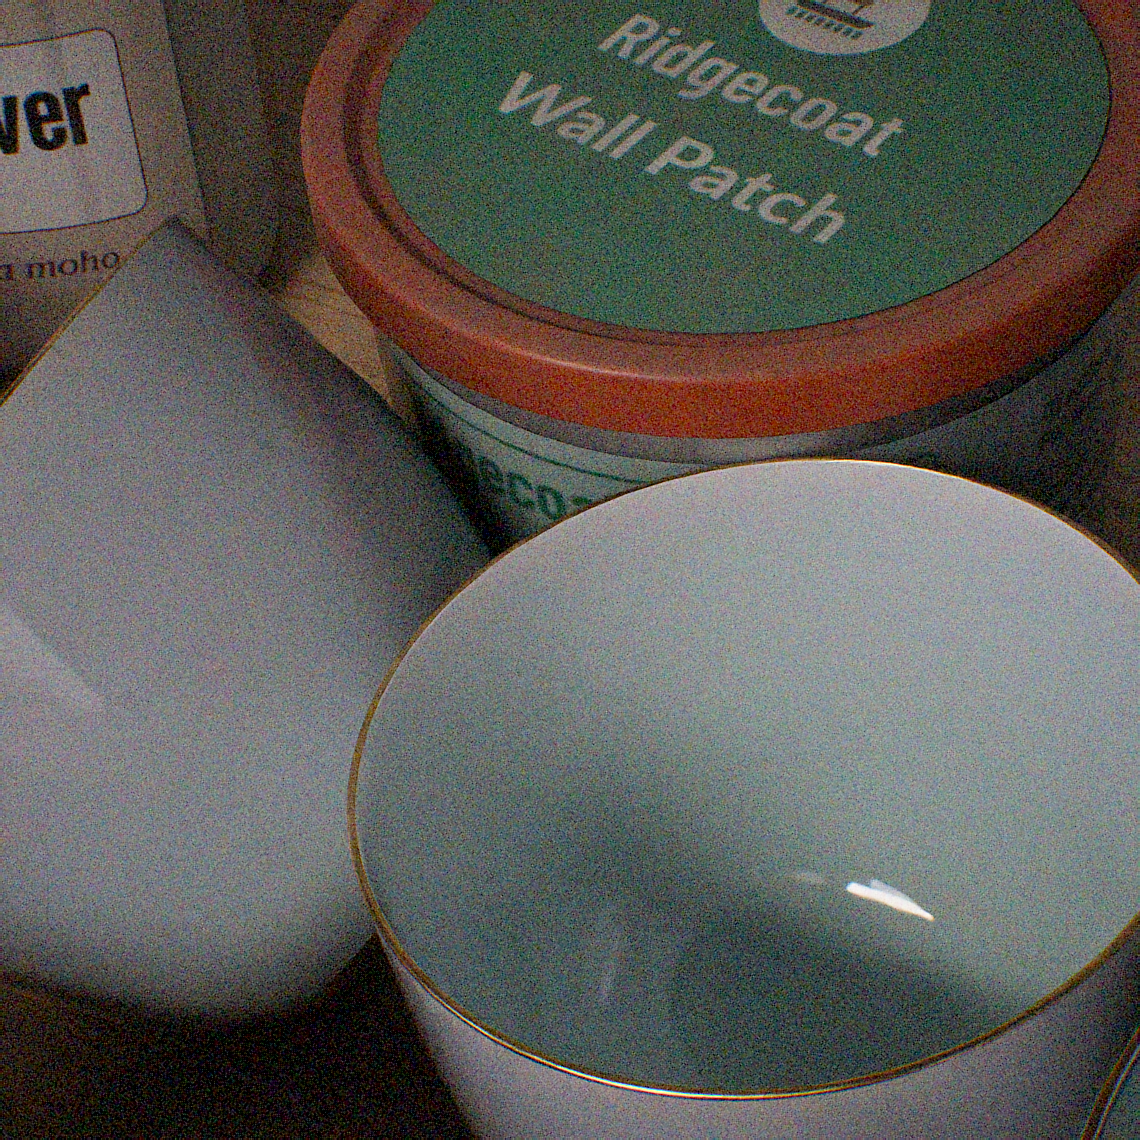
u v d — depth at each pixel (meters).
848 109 0.394
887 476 0.372
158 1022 0.387
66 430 0.357
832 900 0.398
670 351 0.364
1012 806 0.386
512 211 0.386
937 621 0.380
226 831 0.363
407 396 0.402
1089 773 0.373
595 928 0.392
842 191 0.384
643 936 0.395
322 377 0.382
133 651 0.357
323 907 0.372
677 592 0.383
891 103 0.395
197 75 0.473
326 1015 0.413
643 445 0.376
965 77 0.397
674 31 0.408
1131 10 0.401
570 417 0.370
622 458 0.378
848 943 0.397
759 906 0.399
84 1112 0.406
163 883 0.365
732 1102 0.314
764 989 0.397
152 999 0.379
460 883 0.372
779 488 0.376
